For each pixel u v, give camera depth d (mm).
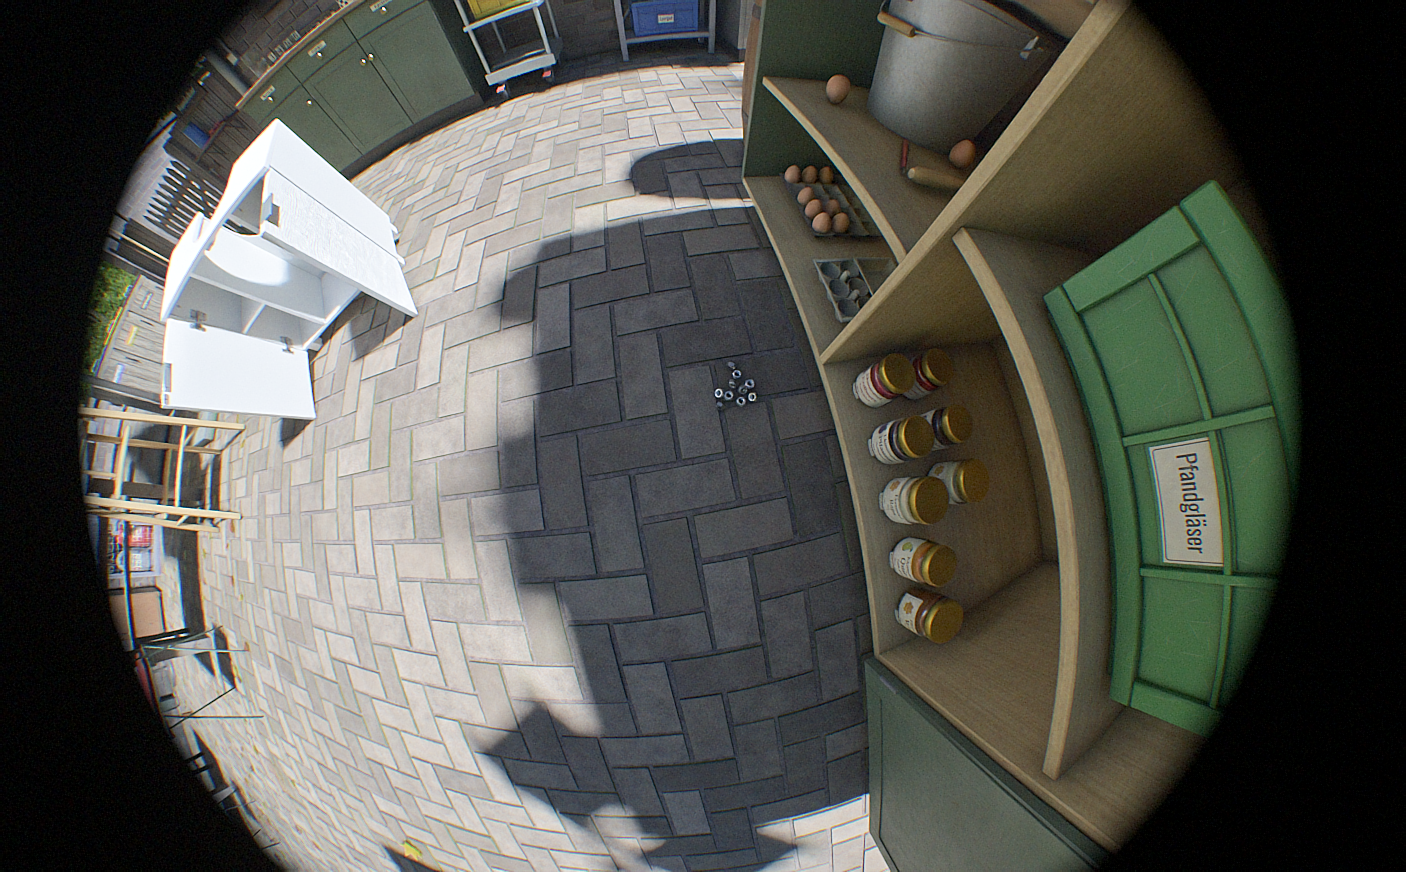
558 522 594
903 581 439
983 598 416
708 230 757
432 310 732
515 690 496
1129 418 105
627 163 851
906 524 463
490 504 601
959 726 194
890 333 430
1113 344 111
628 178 828
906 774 242
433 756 418
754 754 457
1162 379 76
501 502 603
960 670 280
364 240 561
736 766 447
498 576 564
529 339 692
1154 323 75
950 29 146
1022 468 474
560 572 568
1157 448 82
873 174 310
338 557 555
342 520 583
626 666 519
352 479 616
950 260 243
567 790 423
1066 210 143
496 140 968
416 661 497
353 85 594
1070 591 121
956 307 356
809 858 334
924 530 459
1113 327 108
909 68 234
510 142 950
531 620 541
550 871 314
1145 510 89
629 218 782
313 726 373
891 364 424
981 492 378
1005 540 441
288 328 597
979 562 436
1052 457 149
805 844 355
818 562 564
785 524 584
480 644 523
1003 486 468
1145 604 74
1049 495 419
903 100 286
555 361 675
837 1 231
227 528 545
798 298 568
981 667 262
